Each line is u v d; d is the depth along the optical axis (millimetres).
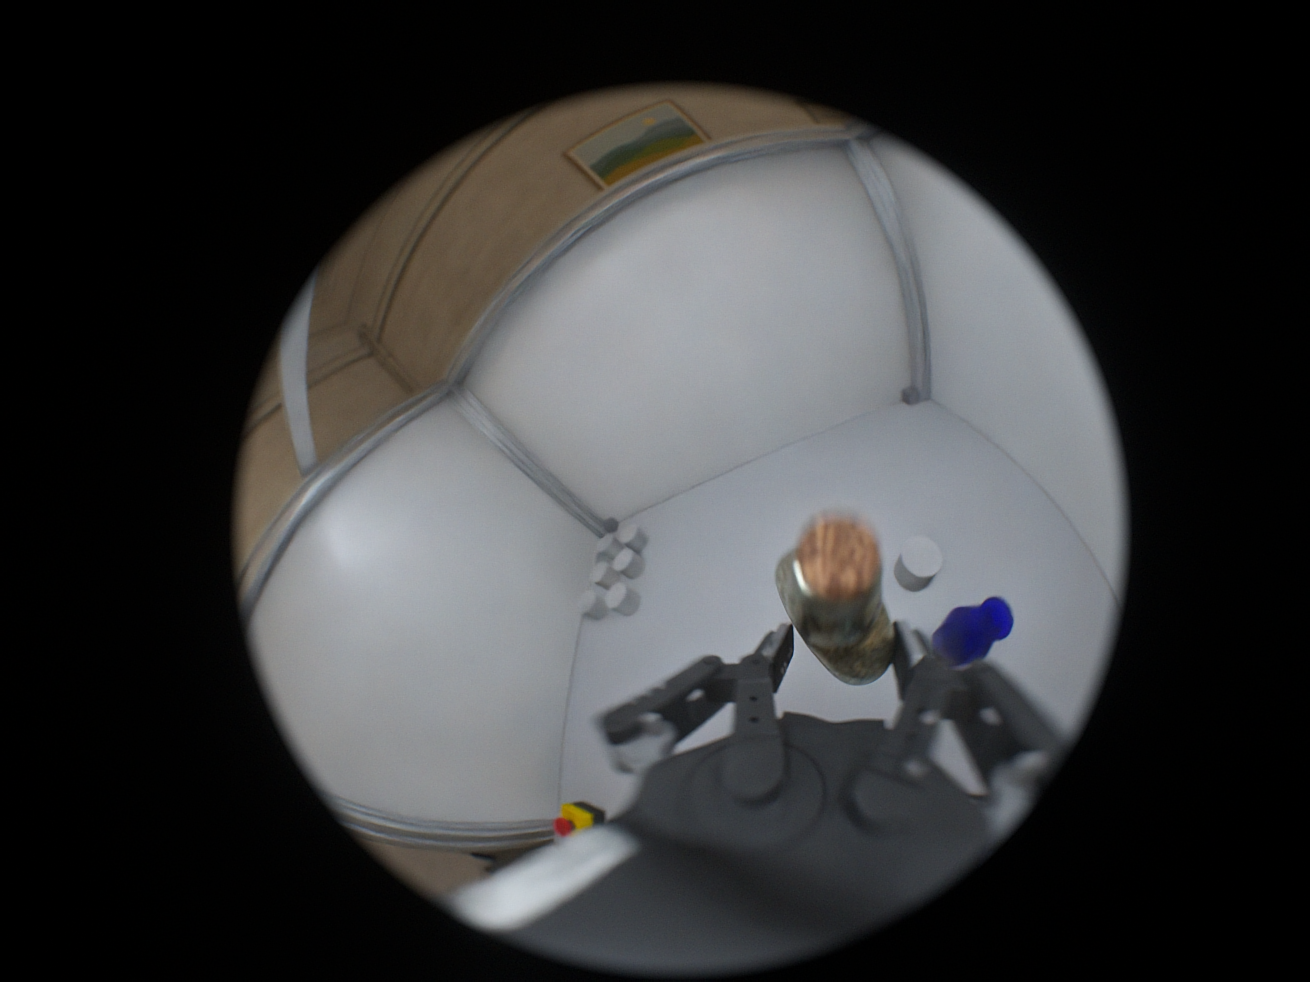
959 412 271
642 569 560
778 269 251
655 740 57
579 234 187
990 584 148
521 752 276
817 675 250
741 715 51
